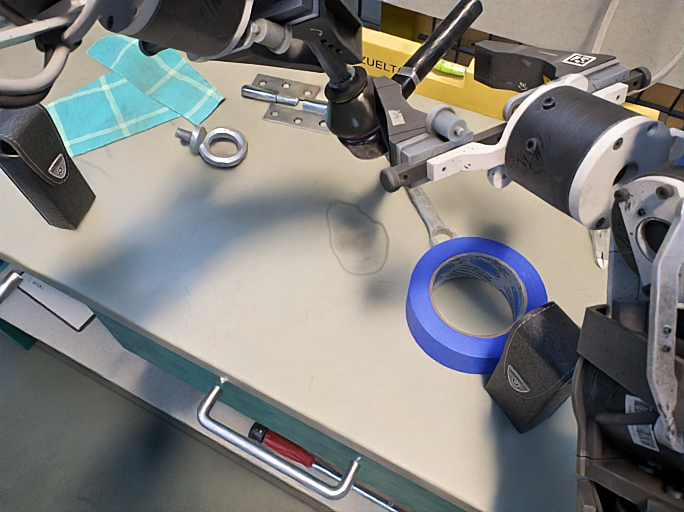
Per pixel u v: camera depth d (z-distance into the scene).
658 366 0.201
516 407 0.433
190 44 0.280
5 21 0.257
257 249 0.555
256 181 0.600
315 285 0.532
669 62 0.515
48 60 0.228
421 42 0.834
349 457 0.536
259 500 1.274
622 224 0.251
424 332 0.468
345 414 0.467
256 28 0.287
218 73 0.691
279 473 1.060
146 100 0.667
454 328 0.463
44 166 0.498
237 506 1.269
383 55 0.640
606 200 0.270
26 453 1.344
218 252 0.554
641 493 0.236
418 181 0.300
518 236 0.555
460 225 0.563
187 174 0.608
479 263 0.510
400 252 0.549
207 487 1.292
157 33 0.265
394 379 0.482
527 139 0.280
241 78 0.686
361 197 0.585
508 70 0.370
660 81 0.587
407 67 0.409
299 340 0.503
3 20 0.257
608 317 0.250
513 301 0.505
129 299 0.529
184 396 1.143
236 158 0.603
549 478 0.437
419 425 0.461
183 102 0.662
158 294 0.531
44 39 0.232
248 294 0.529
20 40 0.231
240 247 0.557
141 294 0.532
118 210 0.585
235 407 0.626
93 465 1.325
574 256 0.541
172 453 1.334
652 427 0.228
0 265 1.461
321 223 0.569
